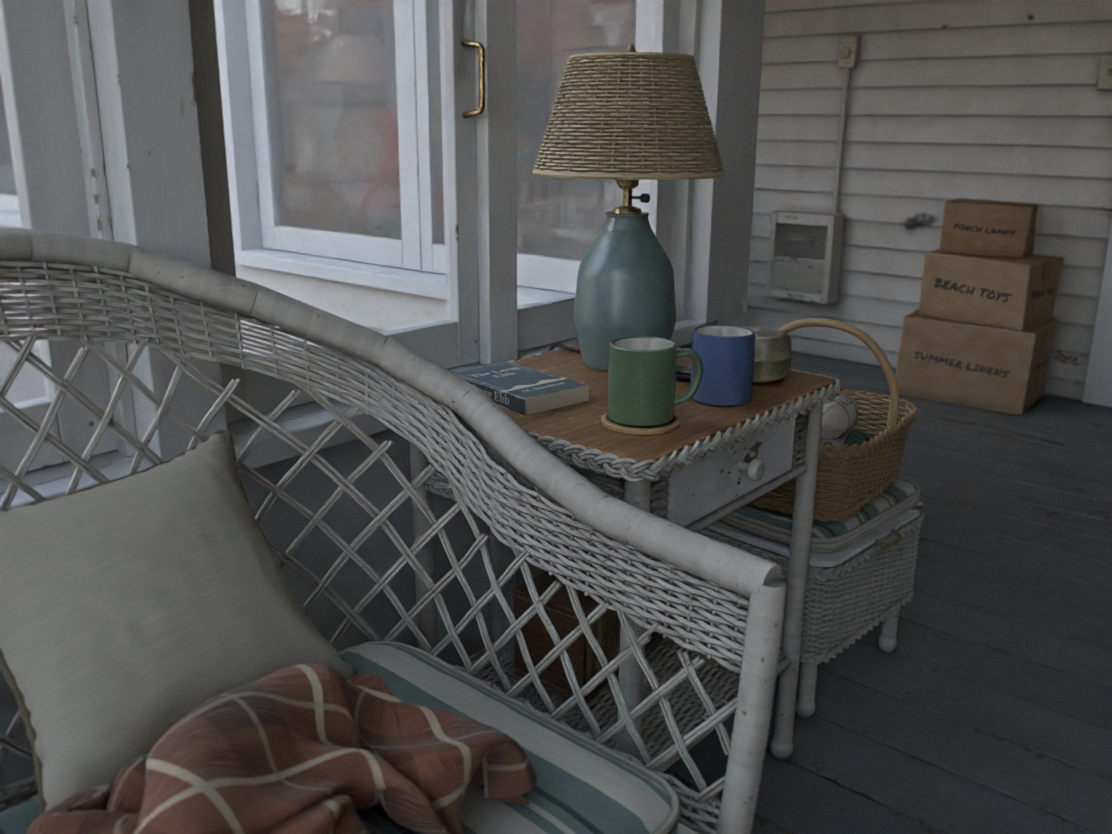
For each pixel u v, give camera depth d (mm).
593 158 1255
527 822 769
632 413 1120
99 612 803
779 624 805
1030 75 3507
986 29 3580
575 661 1328
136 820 639
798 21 4054
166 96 1033
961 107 3692
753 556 824
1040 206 3590
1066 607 2046
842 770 1523
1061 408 3531
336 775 688
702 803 877
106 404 1130
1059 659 1843
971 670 1807
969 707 1690
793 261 4185
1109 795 1460
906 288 3994
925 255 3588
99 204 1052
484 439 1056
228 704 677
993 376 3464
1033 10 3455
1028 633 1940
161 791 600
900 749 1575
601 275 1359
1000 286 3410
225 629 857
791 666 1492
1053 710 1683
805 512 1418
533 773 772
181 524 888
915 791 1473
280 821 617
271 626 891
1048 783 1489
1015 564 2252
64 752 757
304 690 725
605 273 1355
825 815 1422
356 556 1108
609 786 819
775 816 1420
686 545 852
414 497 1088
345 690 746
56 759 756
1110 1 3291
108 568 826
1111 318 3485
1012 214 3384
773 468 1311
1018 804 1442
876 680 1775
